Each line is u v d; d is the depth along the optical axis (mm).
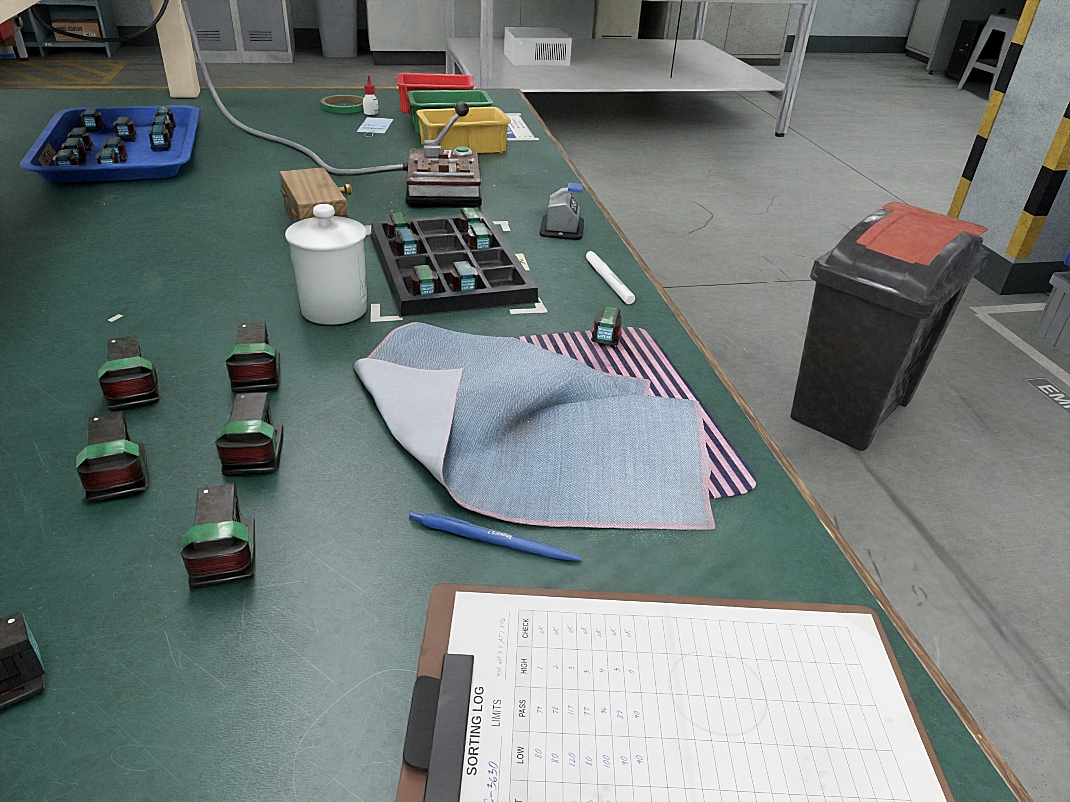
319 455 687
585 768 461
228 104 1537
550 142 1442
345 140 1393
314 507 634
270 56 4891
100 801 436
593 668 517
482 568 590
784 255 2915
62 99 1510
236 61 4869
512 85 3817
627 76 4084
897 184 3627
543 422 713
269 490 648
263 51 4859
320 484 657
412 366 786
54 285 912
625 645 533
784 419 2063
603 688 505
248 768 456
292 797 443
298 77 4662
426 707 480
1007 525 1771
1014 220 2642
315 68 4858
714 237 3020
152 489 642
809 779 462
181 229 1055
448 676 501
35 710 479
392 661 520
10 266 945
